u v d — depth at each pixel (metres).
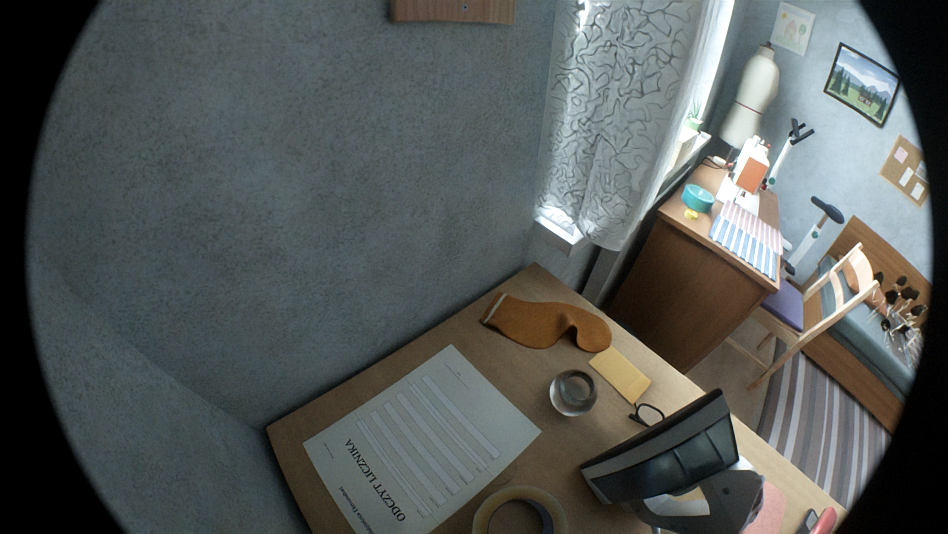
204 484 0.162
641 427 0.375
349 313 0.379
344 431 0.360
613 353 0.479
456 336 0.502
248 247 0.234
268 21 0.146
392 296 0.423
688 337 0.893
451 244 0.450
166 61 0.109
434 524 0.276
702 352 0.860
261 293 0.267
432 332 0.505
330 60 0.198
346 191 0.283
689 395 0.407
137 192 0.134
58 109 0.058
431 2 0.208
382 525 0.267
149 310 0.175
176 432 0.171
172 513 0.100
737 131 1.318
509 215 0.515
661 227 0.841
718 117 1.664
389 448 0.350
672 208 0.831
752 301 0.657
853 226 1.045
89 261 0.115
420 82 0.267
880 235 0.874
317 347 0.368
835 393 0.886
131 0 0.065
